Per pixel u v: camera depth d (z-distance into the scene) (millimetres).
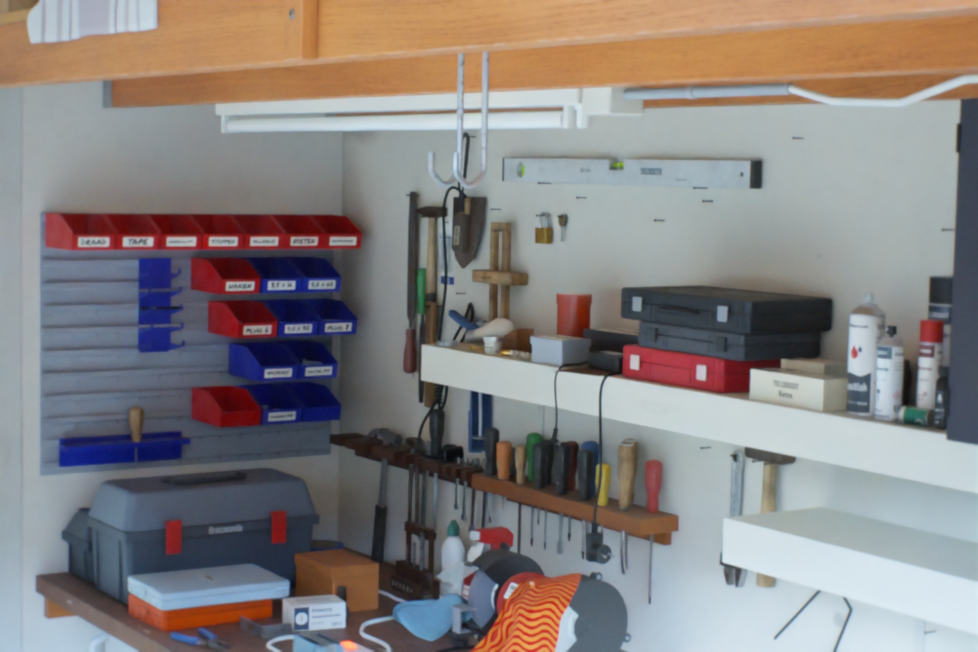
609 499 3684
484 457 4087
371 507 4515
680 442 3517
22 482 4204
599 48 2663
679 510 3525
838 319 3154
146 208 4313
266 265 4473
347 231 4478
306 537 4147
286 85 3479
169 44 2526
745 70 2403
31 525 4224
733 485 3374
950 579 2666
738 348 3075
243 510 4054
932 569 2703
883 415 2798
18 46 3028
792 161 3237
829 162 3161
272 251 4493
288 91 3472
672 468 3539
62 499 4260
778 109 3263
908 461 2728
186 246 4186
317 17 2171
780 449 2959
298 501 4129
